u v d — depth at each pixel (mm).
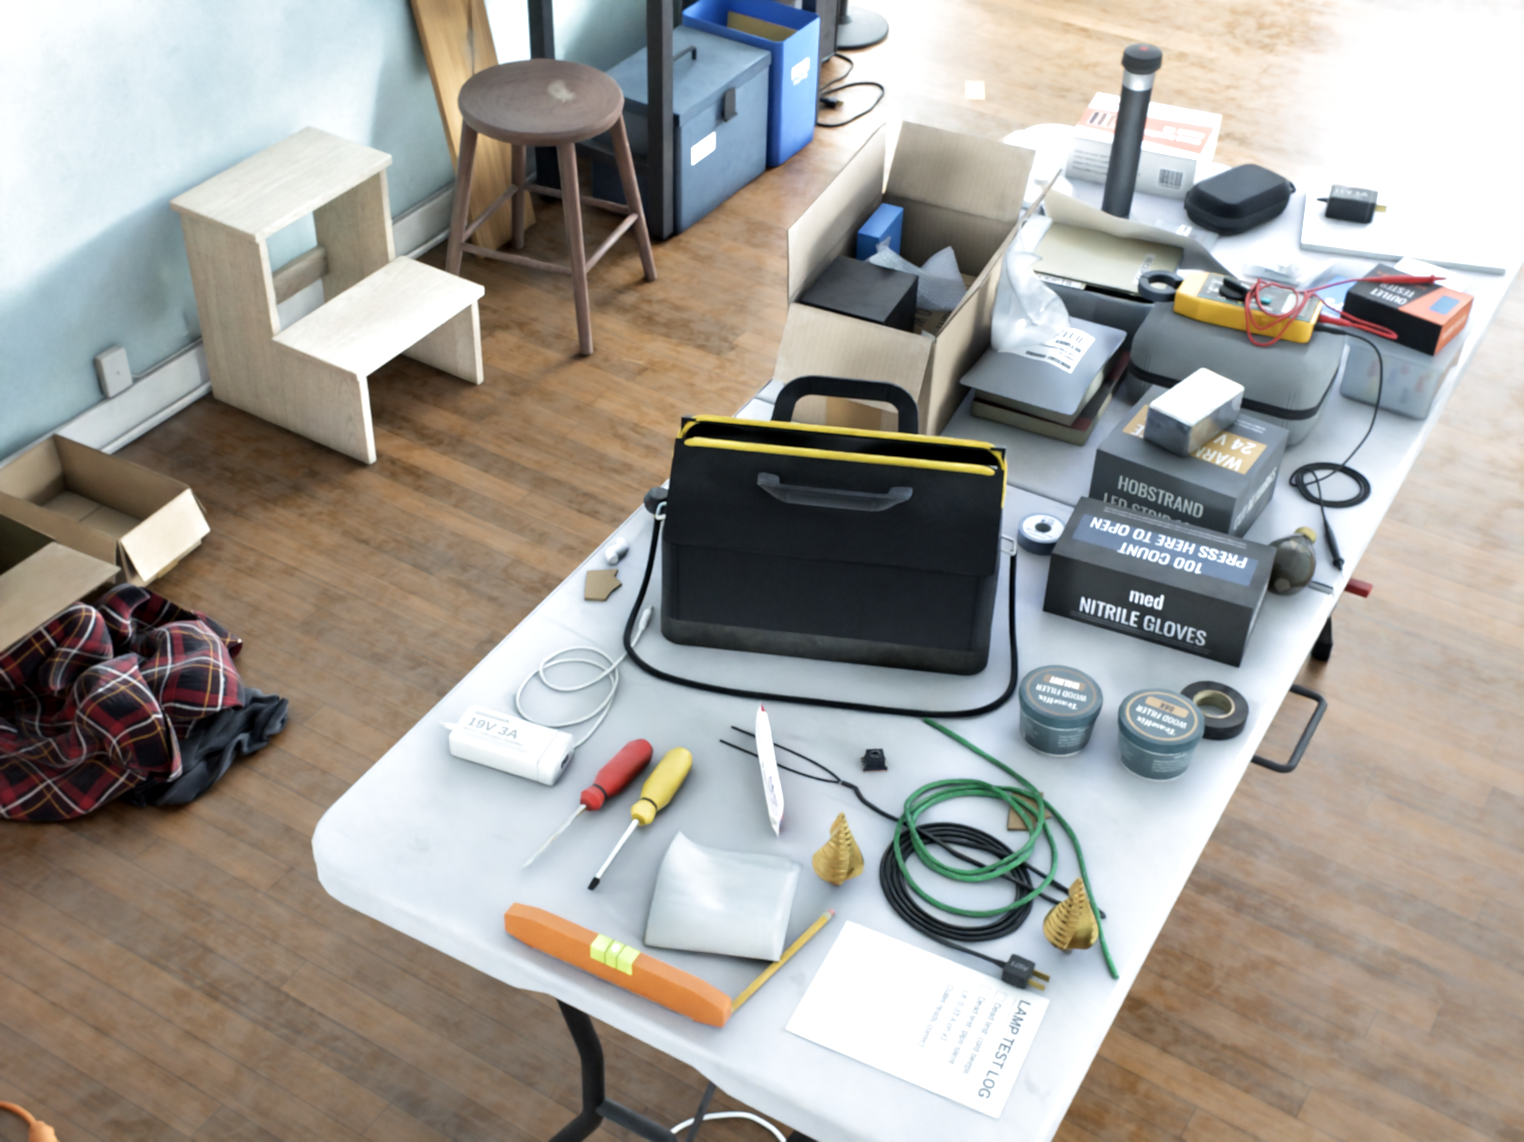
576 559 3450
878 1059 1748
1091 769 2032
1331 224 2889
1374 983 2776
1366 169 4607
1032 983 1807
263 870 2885
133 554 3286
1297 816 3015
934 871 1919
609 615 2202
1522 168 4613
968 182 2571
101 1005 2700
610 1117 2132
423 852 1924
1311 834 2988
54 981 2730
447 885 1893
